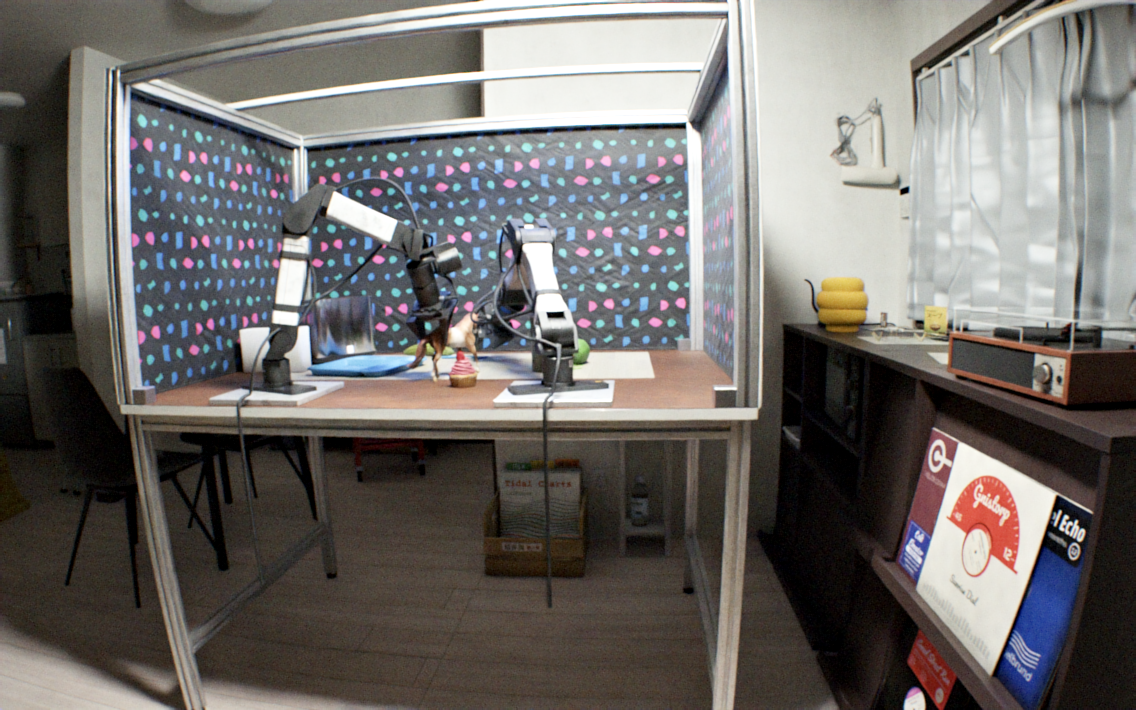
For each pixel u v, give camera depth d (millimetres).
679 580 2230
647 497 2468
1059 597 756
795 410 2460
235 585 2167
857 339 1823
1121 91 1078
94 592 2014
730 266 1441
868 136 2305
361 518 2881
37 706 1343
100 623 1810
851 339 1825
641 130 1980
